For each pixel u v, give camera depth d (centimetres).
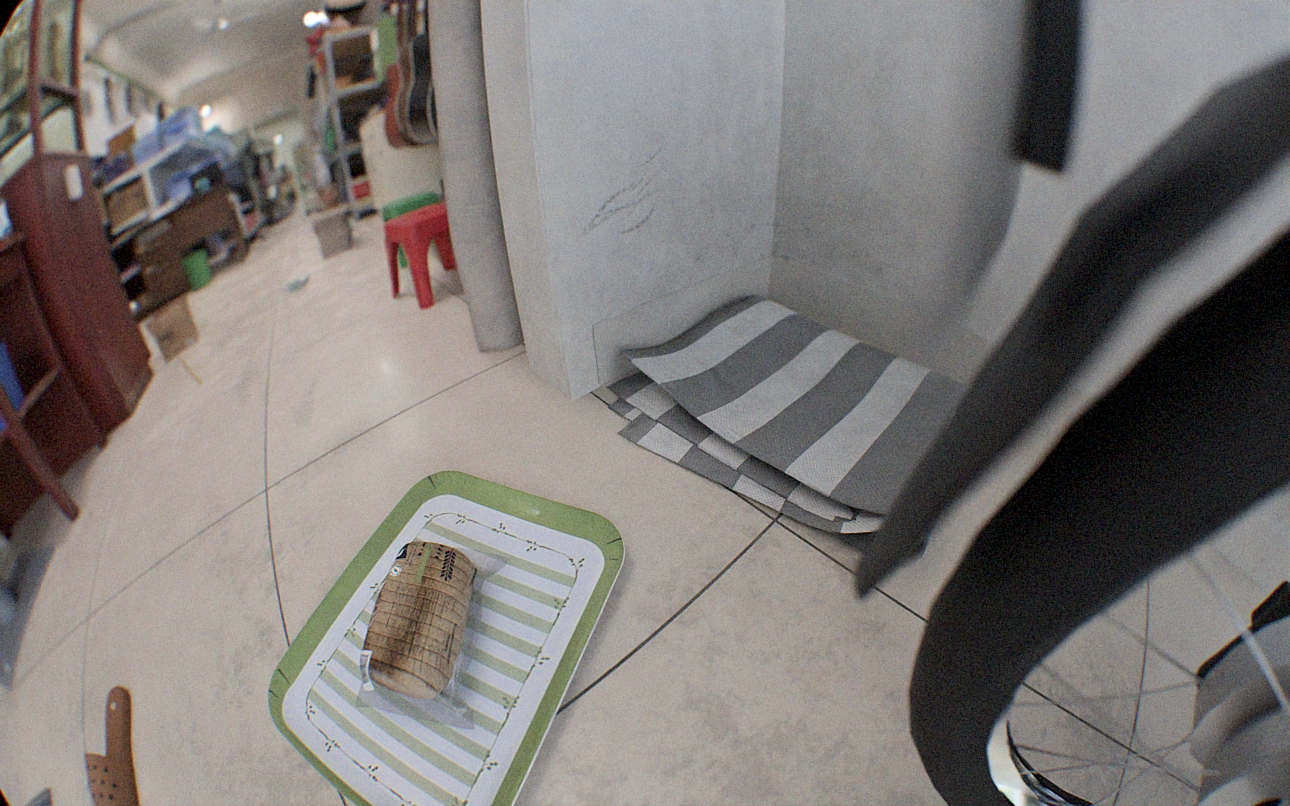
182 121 153.5
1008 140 6.0
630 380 75.2
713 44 55.0
